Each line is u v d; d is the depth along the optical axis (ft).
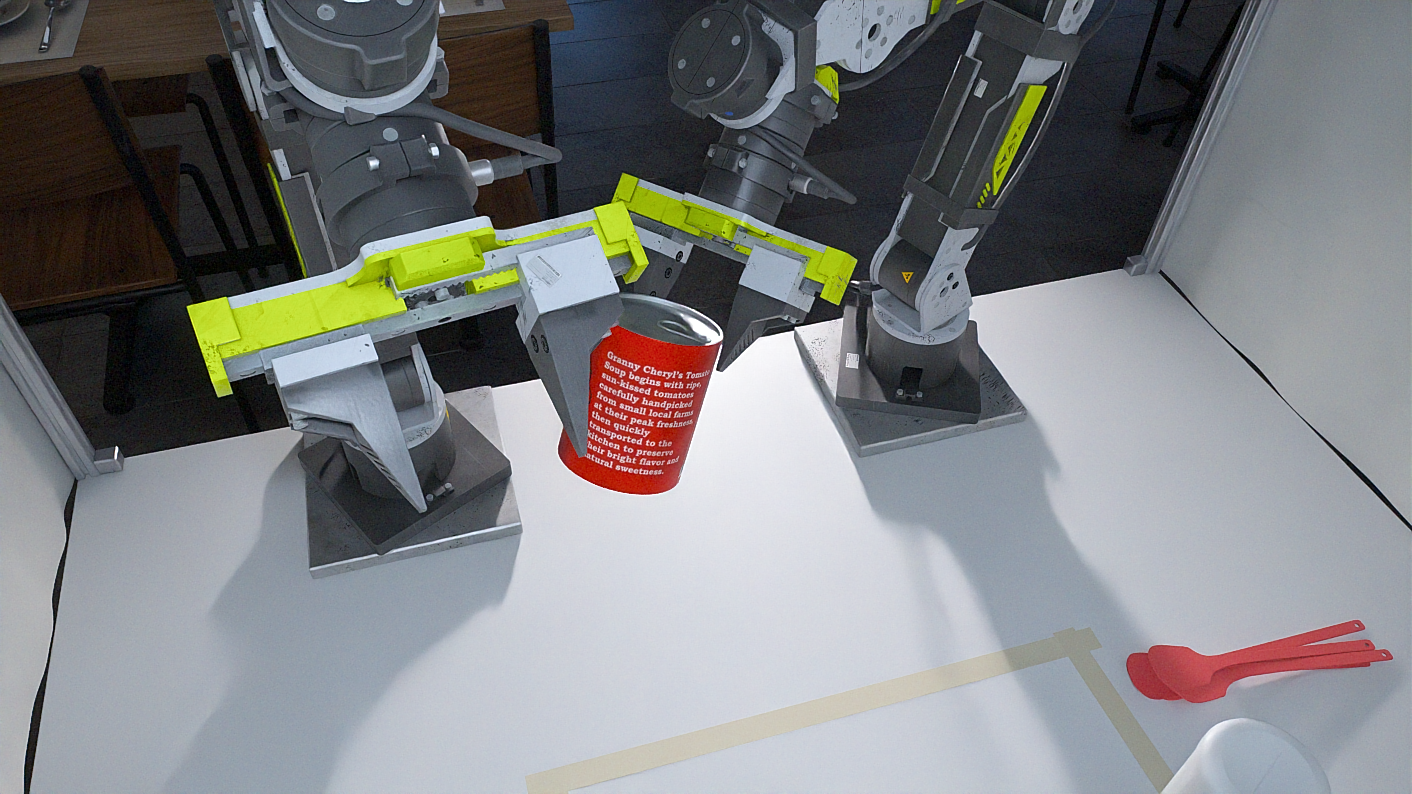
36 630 2.666
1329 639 2.835
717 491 3.153
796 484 3.181
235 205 7.258
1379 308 3.079
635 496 3.131
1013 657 2.770
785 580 2.928
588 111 9.459
